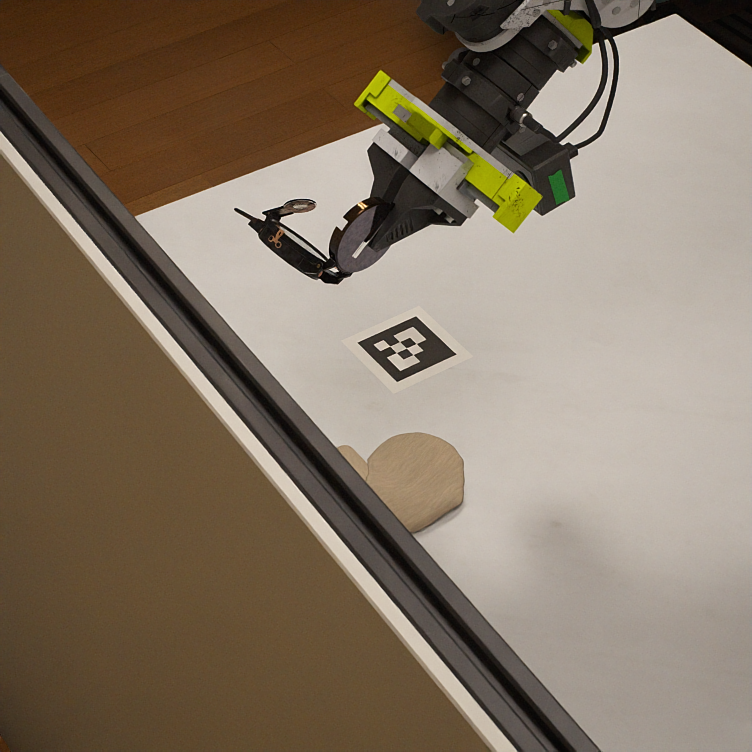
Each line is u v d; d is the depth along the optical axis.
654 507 1.499
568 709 1.355
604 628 1.409
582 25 1.339
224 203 1.801
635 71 1.950
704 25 3.245
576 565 1.456
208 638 0.759
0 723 1.330
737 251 1.731
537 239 1.751
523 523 1.489
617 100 1.912
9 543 1.049
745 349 1.633
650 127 1.877
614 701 1.360
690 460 1.536
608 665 1.384
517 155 1.386
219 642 0.747
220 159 3.066
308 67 3.257
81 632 0.971
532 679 0.555
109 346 0.724
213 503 0.683
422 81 3.218
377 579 0.586
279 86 3.216
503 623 1.415
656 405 1.584
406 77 3.228
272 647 0.687
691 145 1.853
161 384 0.683
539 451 1.547
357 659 0.610
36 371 0.842
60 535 0.927
